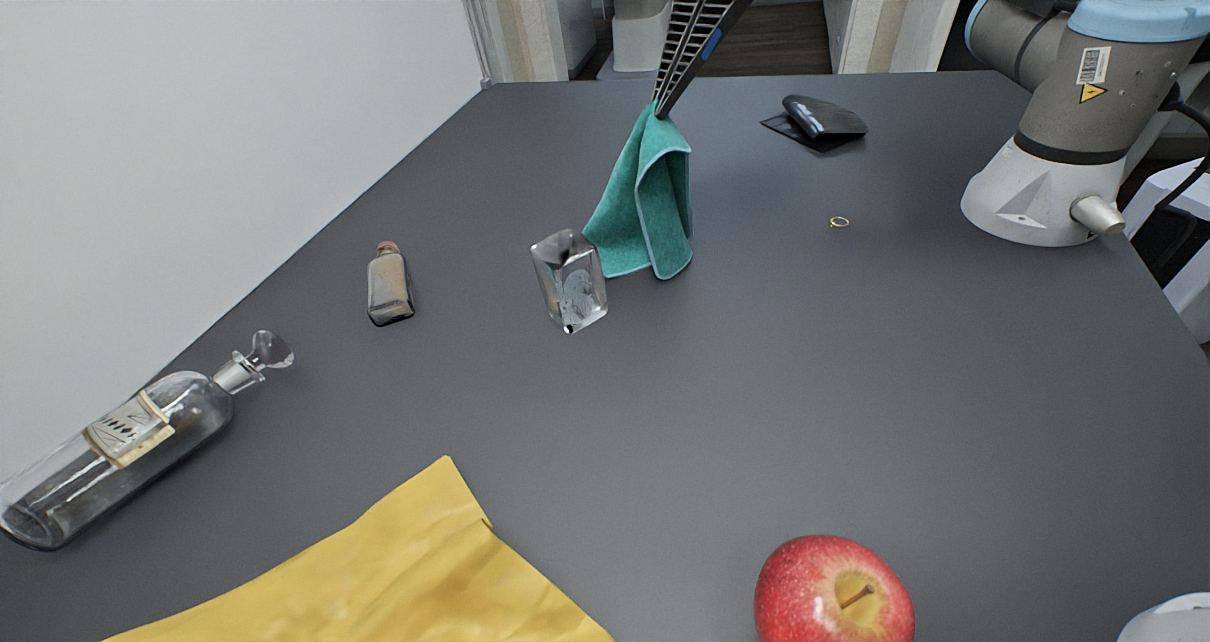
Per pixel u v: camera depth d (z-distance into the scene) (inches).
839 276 20.24
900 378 16.44
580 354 19.12
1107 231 17.74
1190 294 40.60
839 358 17.35
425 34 34.77
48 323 18.09
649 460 15.56
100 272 19.33
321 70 27.37
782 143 28.62
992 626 11.43
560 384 18.21
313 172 27.72
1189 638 9.49
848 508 13.72
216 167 22.86
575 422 16.94
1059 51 17.35
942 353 16.92
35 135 17.15
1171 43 15.15
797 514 13.79
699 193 26.05
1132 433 14.13
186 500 16.82
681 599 12.68
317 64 27.09
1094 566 11.99
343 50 28.55
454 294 22.80
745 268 21.37
